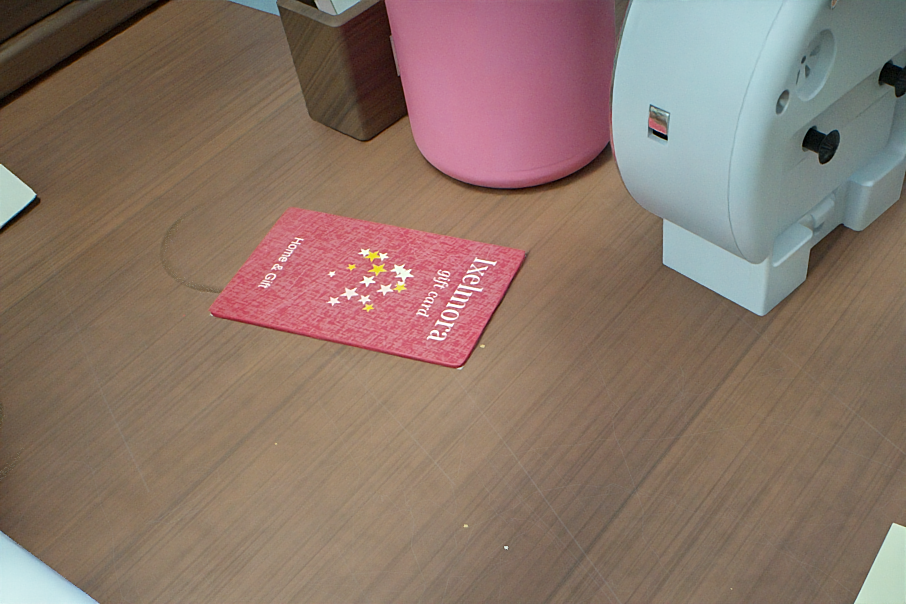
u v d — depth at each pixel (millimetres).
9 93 398
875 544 268
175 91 399
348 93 360
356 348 317
